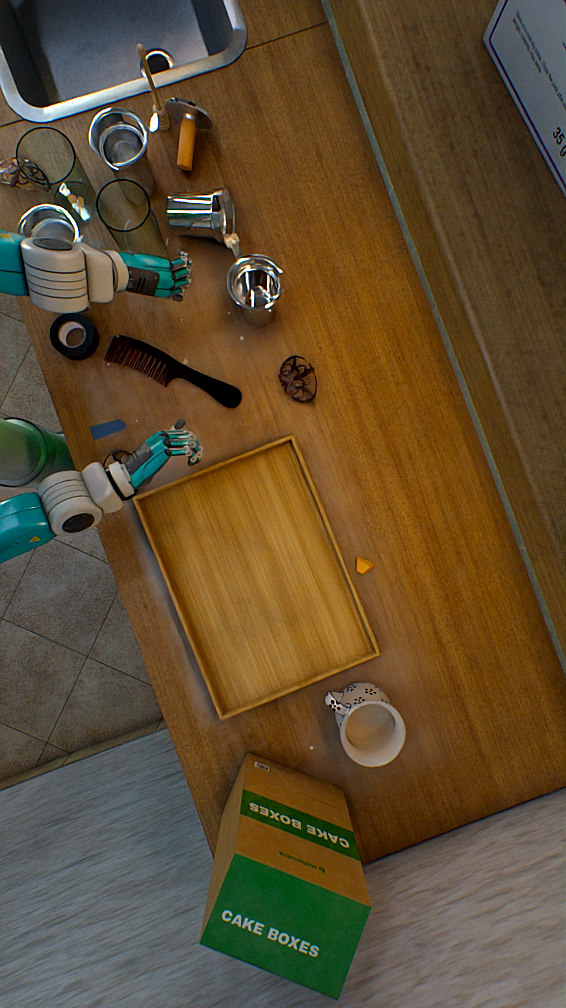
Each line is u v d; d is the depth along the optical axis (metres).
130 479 0.523
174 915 0.716
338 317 0.691
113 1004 0.614
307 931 0.473
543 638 0.689
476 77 0.209
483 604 0.687
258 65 0.697
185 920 0.699
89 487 0.510
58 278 0.442
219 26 0.758
